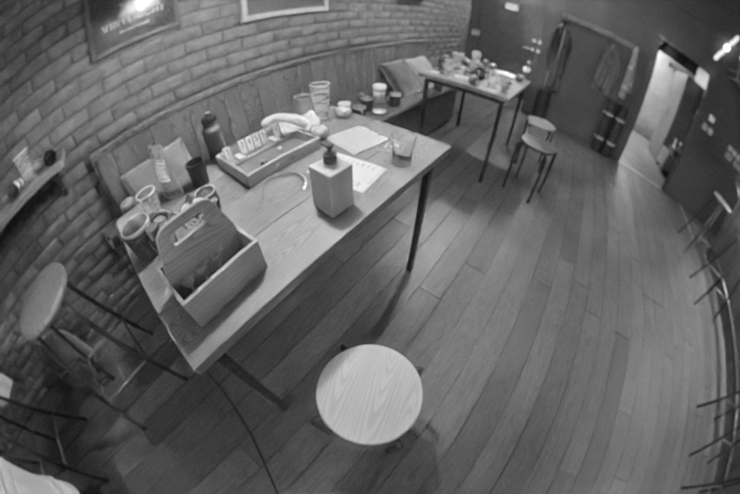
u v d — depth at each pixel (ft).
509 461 2.859
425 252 5.377
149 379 3.385
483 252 5.408
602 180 7.870
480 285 4.881
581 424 3.039
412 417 2.161
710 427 1.842
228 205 2.460
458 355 4.013
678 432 2.259
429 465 2.932
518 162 7.961
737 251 3.456
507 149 8.501
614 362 3.659
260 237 2.181
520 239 5.682
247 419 3.250
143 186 3.257
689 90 6.306
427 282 4.916
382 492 2.690
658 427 2.542
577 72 8.367
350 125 3.576
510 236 5.733
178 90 3.427
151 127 3.252
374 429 2.089
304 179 2.659
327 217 2.345
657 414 2.729
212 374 3.635
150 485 2.203
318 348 4.067
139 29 2.208
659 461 2.054
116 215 3.458
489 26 9.502
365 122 3.650
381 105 6.689
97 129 2.539
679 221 6.796
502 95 5.166
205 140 2.714
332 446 3.107
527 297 4.696
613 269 5.134
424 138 3.370
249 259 1.788
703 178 6.042
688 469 1.514
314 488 2.690
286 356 3.950
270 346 4.039
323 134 3.199
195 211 1.481
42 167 1.810
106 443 2.397
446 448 3.082
